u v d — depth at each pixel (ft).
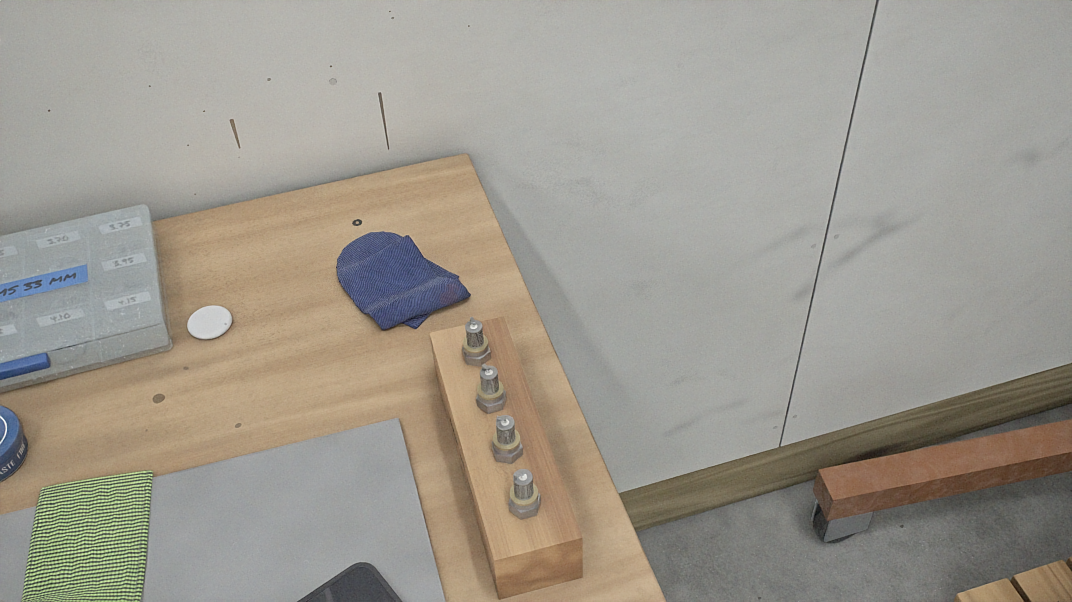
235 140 3.507
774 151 4.300
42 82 3.172
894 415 6.049
